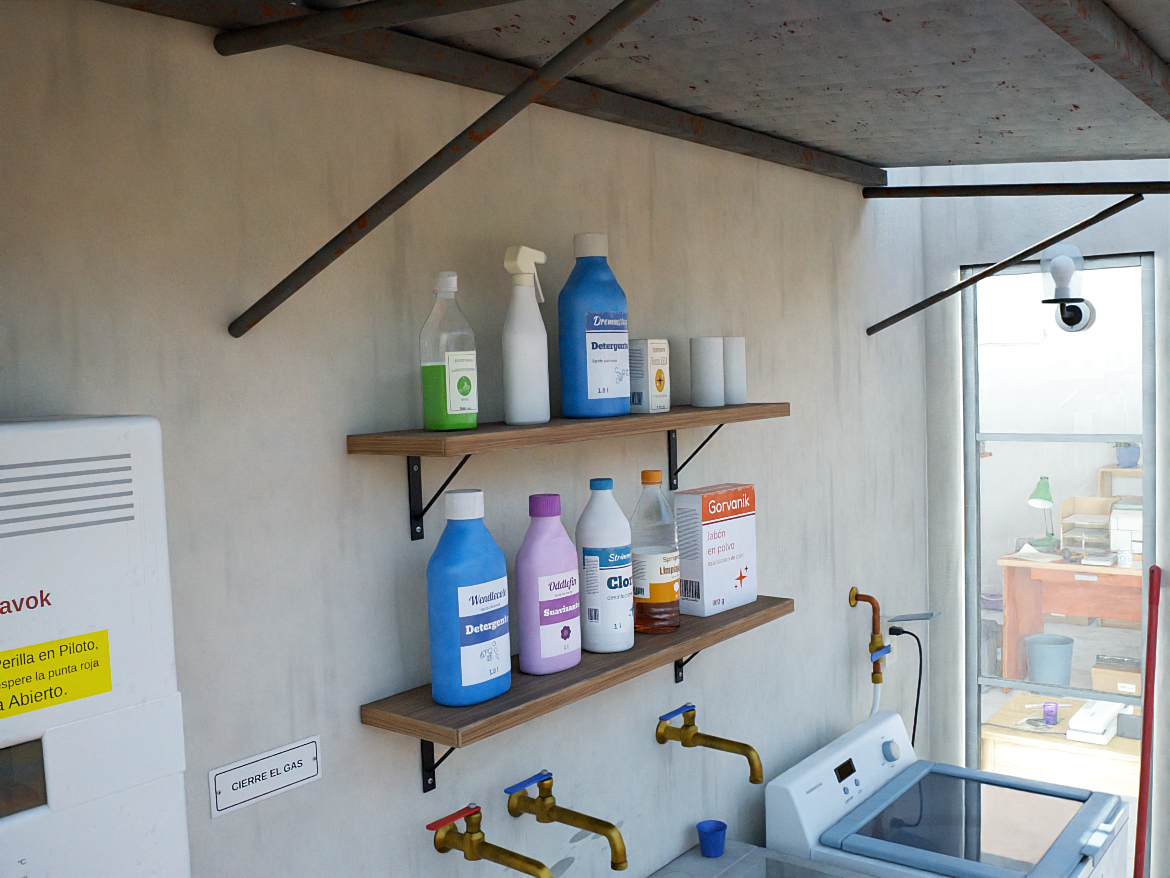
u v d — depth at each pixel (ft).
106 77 4.036
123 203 4.101
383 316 5.111
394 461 5.173
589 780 6.349
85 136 3.978
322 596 4.852
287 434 4.700
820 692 8.625
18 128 3.785
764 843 7.966
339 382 4.915
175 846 3.636
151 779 3.569
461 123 5.490
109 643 3.455
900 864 6.957
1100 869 7.106
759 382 7.820
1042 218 9.489
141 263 4.163
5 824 3.199
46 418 3.565
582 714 6.293
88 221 3.995
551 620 5.408
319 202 4.816
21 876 3.229
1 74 3.734
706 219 7.260
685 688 7.122
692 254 7.133
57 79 3.890
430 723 4.736
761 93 6.195
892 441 9.652
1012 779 8.079
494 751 5.723
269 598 4.634
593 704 6.371
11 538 3.212
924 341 10.208
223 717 4.461
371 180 5.043
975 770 8.293
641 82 6.065
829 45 4.914
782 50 5.055
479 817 5.292
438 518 5.398
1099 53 4.214
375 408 5.080
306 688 4.786
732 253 7.519
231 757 4.490
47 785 3.302
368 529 5.054
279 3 4.436
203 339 4.378
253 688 4.574
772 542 7.992
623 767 6.606
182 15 4.176
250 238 4.542
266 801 4.624
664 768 6.946
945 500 10.195
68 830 3.346
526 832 5.925
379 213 3.882
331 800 4.895
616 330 5.761
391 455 5.158
